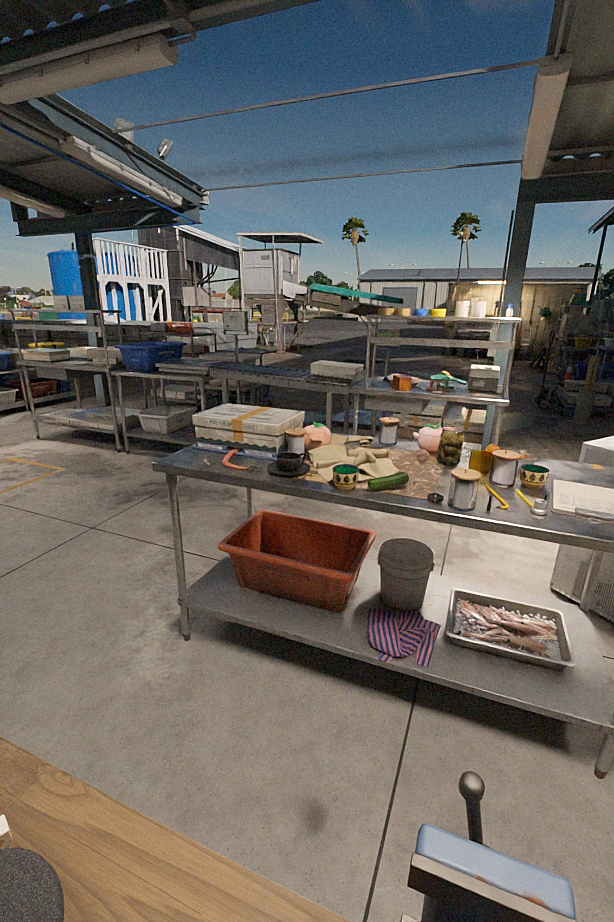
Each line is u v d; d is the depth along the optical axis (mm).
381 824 1303
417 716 1659
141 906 438
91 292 5343
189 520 3165
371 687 1786
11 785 549
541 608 1824
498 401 3029
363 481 1544
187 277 15787
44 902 401
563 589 2356
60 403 6866
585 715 1402
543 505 1283
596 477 1628
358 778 1434
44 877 417
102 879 459
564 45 2015
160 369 4174
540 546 2885
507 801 1368
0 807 523
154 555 2712
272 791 1390
